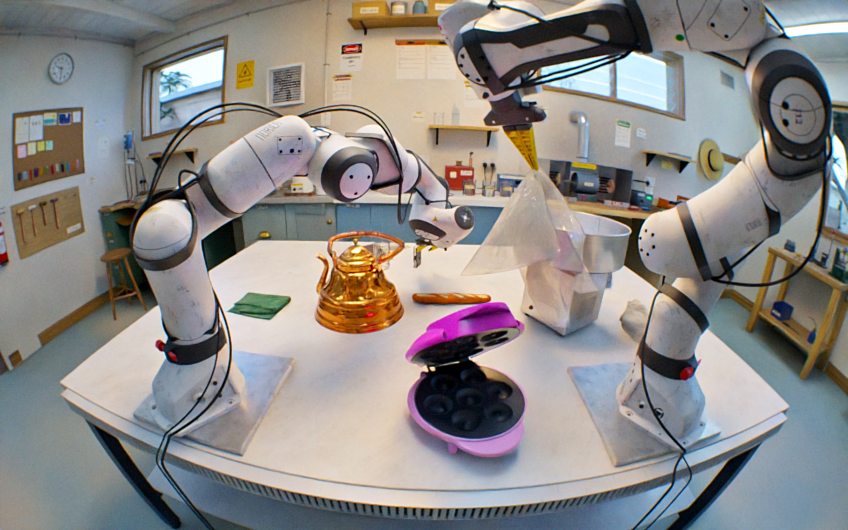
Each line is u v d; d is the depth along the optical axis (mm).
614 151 2232
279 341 780
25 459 552
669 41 226
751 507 566
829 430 580
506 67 356
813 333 1139
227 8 1990
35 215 1357
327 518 727
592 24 250
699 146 2098
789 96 121
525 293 915
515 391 556
